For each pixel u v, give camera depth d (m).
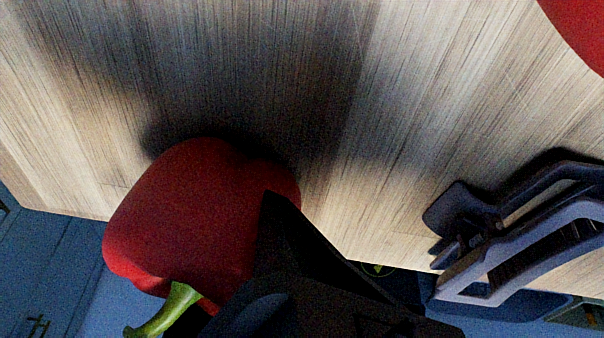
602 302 1.829
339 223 0.239
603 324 2.078
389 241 0.248
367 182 0.204
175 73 0.163
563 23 0.075
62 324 1.684
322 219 0.237
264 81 0.161
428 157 0.185
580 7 0.068
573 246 0.180
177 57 0.156
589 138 0.164
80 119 0.191
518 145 0.172
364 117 0.170
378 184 0.205
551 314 2.014
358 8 0.132
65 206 0.260
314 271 0.134
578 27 0.071
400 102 0.161
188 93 0.170
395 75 0.151
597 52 0.070
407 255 0.259
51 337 1.613
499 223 0.188
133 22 0.146
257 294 0.077
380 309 0.088
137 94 0.174
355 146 0.184
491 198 0.203
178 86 0.168
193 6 0.139
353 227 0.240
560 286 0.269
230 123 0.182
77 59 0.163
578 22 0.070
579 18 0.069
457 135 0.172
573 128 0.161
